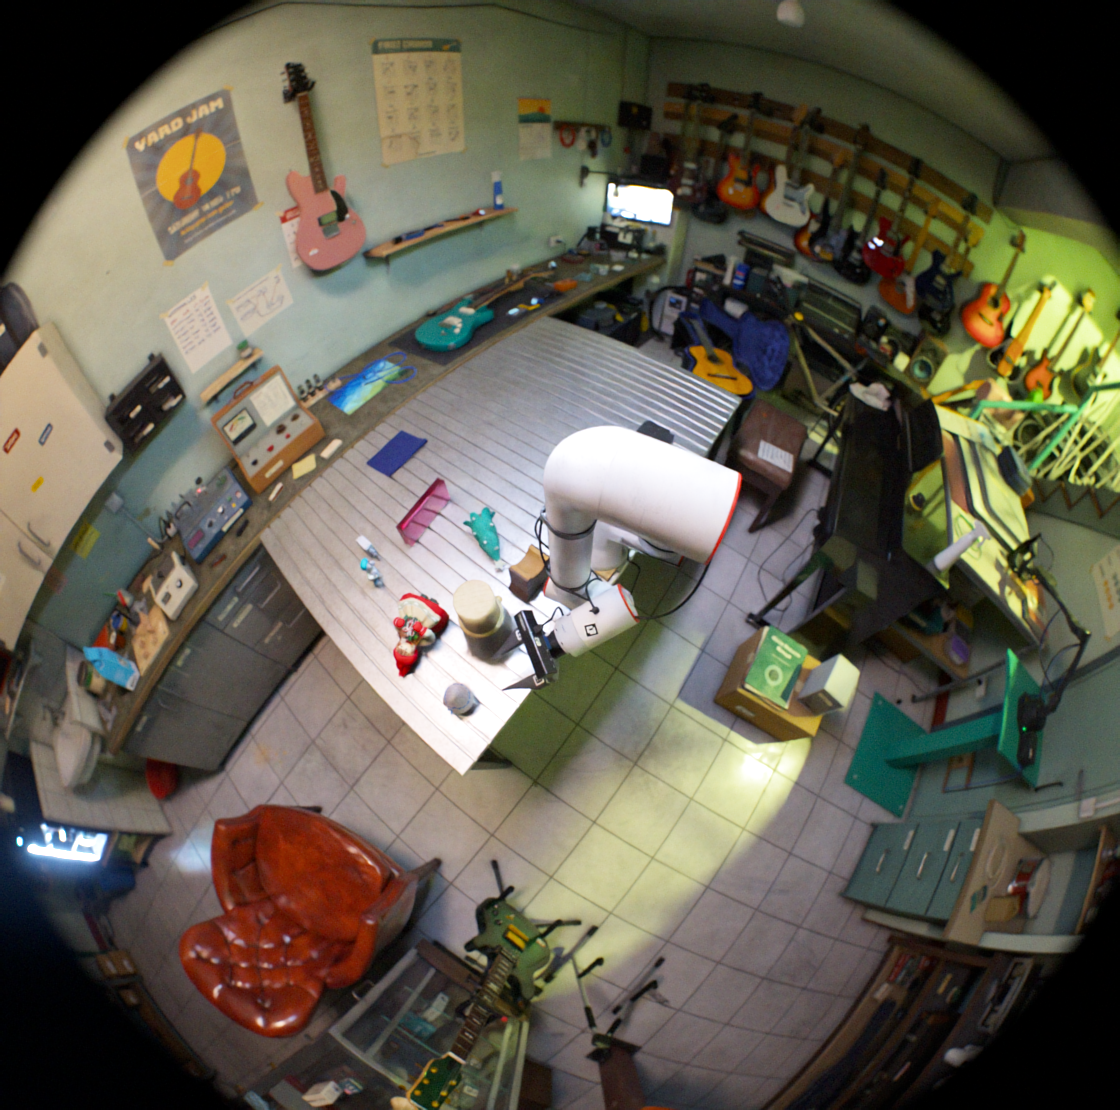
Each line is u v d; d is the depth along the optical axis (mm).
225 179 494
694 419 1317
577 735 1549
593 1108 498
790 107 1085
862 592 1176
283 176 679
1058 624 745
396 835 1283
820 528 1306
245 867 714
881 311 1815
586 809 1392
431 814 1346
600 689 1651
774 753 1489
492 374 1424
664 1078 611
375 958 946
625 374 1440
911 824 972
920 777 1323
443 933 1068
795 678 1368
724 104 1328
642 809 1391
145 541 971
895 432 1378
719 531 390
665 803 1402
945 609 1312
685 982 950
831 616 1372
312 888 761
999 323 1118
